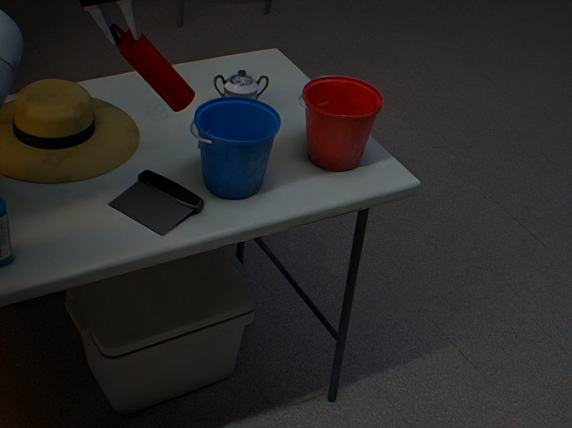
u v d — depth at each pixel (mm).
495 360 2715
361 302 2820
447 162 3556
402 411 2489
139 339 2112
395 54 4243
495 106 3999
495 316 2876
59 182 1820
